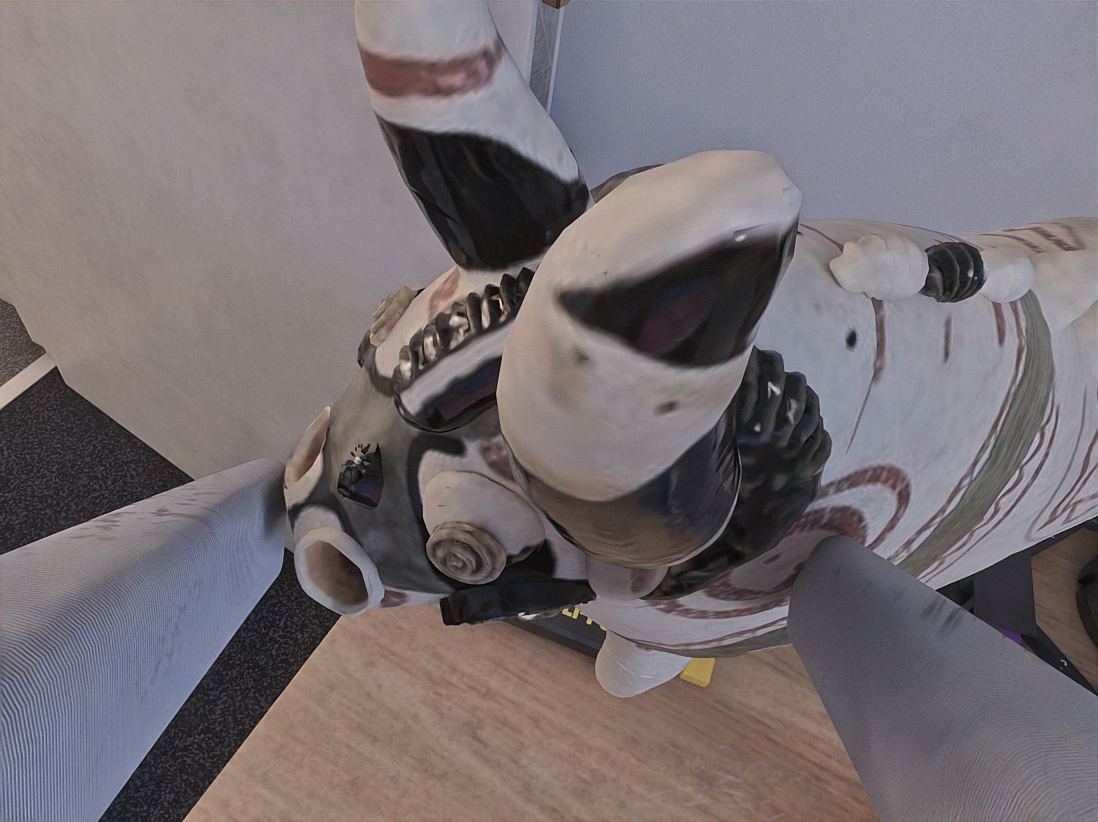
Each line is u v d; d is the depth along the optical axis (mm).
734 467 58
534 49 480
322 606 1254
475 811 423
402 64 65
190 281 906
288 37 580
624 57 653
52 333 1295
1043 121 544
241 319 893
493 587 92
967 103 559
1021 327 120
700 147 674
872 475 104
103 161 848
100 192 896
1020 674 74
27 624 61
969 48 536
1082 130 537
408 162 73
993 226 605
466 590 93
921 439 106
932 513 119
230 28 609
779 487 84
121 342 1145
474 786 430
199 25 627
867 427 97
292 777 422
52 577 68
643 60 647
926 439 107
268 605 1245
